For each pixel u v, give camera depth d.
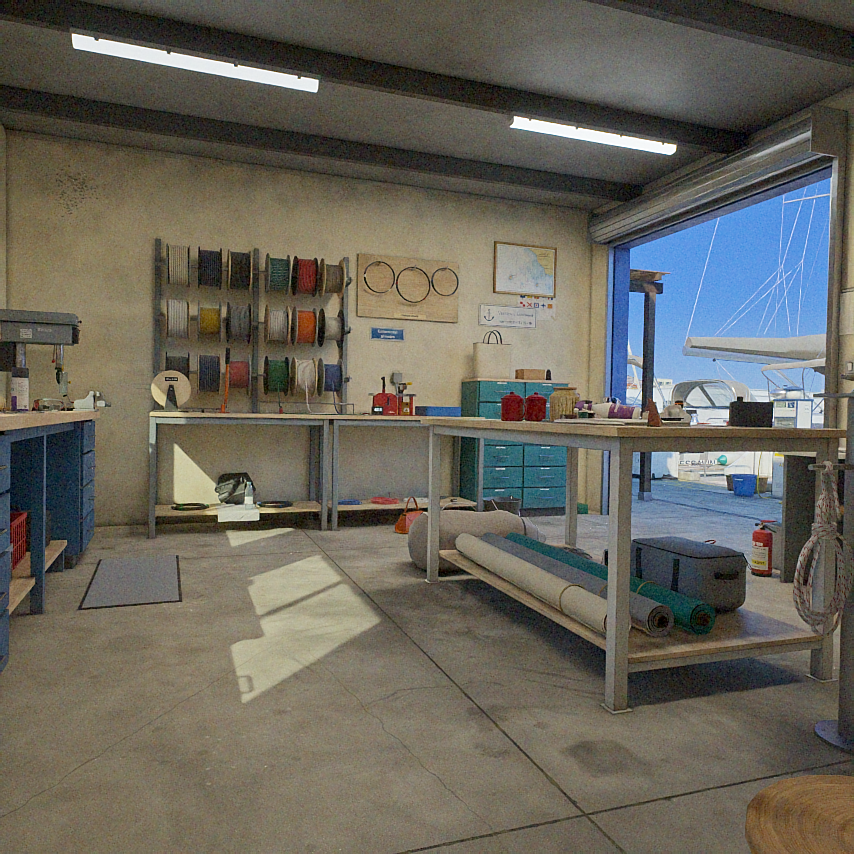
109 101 4.533
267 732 1.972
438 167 5.340
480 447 5.697
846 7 3.370
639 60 3.883
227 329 5.354
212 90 4.341
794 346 17.085
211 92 4.369
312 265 5.472
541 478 6.173
